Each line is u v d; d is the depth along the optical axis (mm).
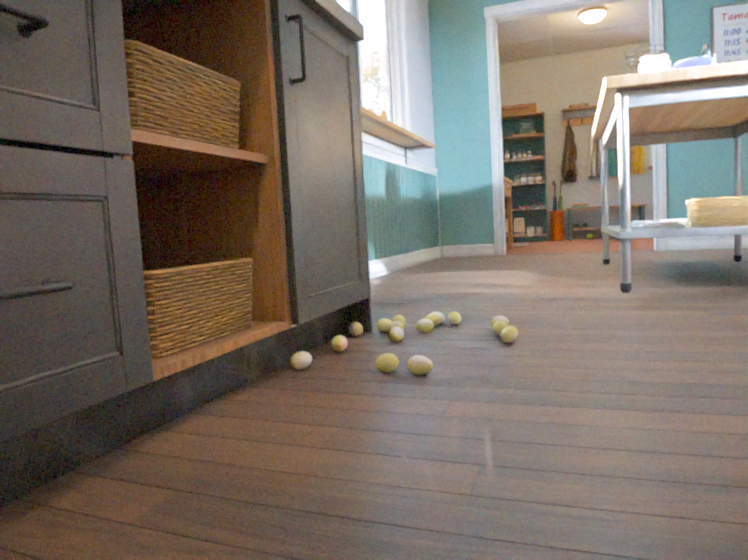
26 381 600
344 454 753
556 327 1546
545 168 7339
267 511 606
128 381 743
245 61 1166
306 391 1061
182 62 938
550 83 7466
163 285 889
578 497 597
